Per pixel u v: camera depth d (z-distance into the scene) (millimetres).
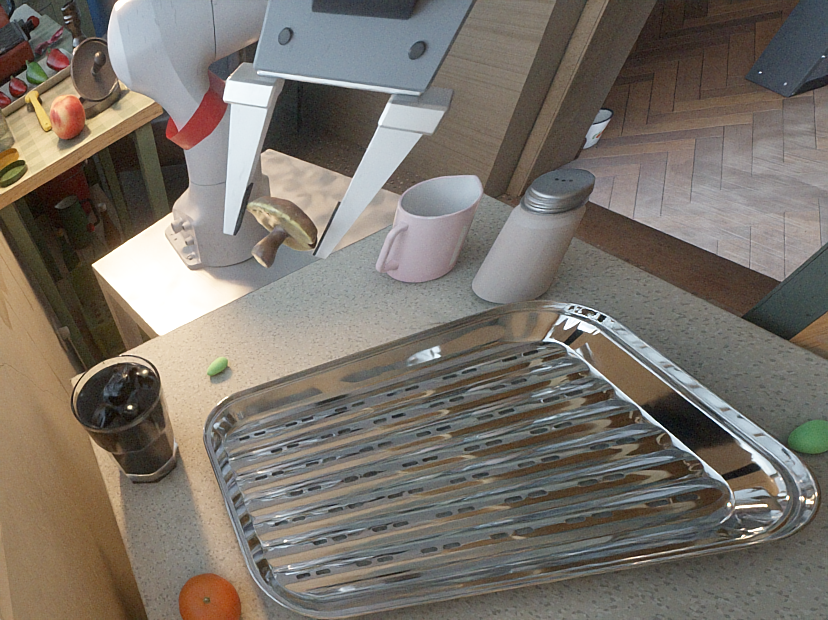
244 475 430
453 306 436
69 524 524
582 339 361
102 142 980
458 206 434
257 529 397
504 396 373
